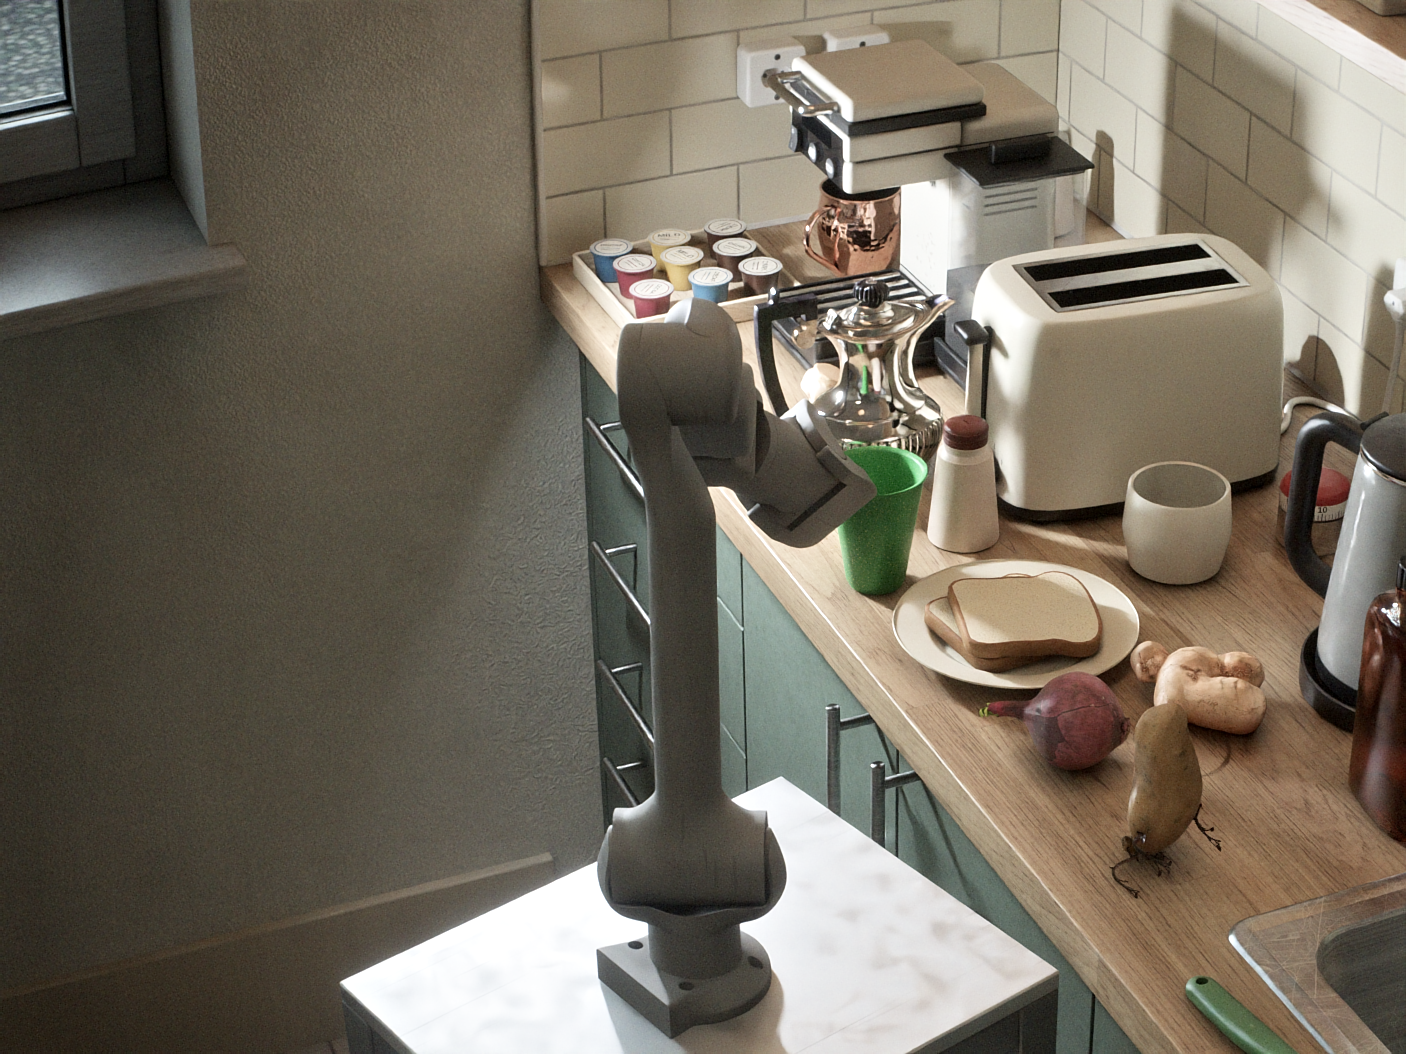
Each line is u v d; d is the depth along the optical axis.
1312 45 2.640
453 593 3.119
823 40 2.963
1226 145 2.829
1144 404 2.502
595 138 2.906
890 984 2.053
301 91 2.733
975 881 2.337
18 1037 3.117
